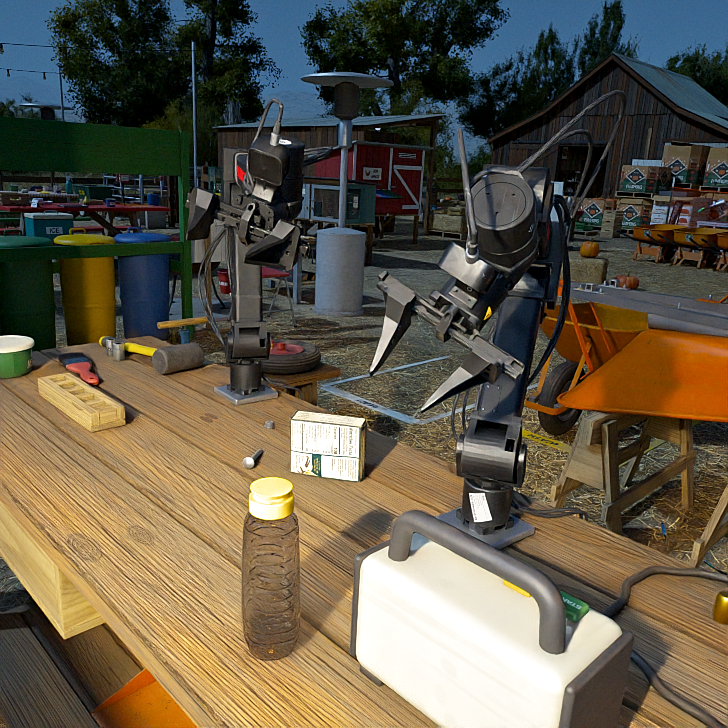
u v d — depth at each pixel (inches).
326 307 243.94
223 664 24.08
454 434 39.06
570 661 18.24
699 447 137.79
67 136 164.59
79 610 40.76
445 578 21.61
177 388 53.09
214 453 41.54
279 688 23.10
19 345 53.29
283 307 254.91
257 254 31.75
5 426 44.06
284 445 43.25
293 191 35.73
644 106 821.28
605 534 34.31
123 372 56.39
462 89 1712.69
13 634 58.89
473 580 21.58
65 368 56.10
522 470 31.29
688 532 103.74
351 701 22.69
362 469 38.55
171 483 37.40
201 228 32.64
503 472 31.03
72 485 36.62
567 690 17.46
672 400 86.28
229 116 1055.48
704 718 22.30
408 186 488.57
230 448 42.38
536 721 18.13
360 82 237.11
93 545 31.05
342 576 29.63
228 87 1653.58
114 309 187.52
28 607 63.86
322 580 29.27
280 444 43.37
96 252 175.86
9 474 37.51
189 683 23.12
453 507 36.31
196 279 306.44
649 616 28.14
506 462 30.80
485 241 24.71
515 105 1904.18
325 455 38.39
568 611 19.89
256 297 49.01
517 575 18.80
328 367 136.02
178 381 54.98
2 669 54.84
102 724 49.85
